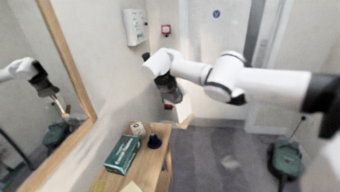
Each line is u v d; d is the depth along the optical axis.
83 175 0.650
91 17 0.647
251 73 0.330
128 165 0.733
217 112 1.954
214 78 0.357
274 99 0.290
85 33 0.621
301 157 1.390
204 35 1.430
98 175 0.719
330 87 0.234
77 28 0.574
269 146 1.642
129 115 1.134
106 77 0.810
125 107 1.062
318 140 1.298
